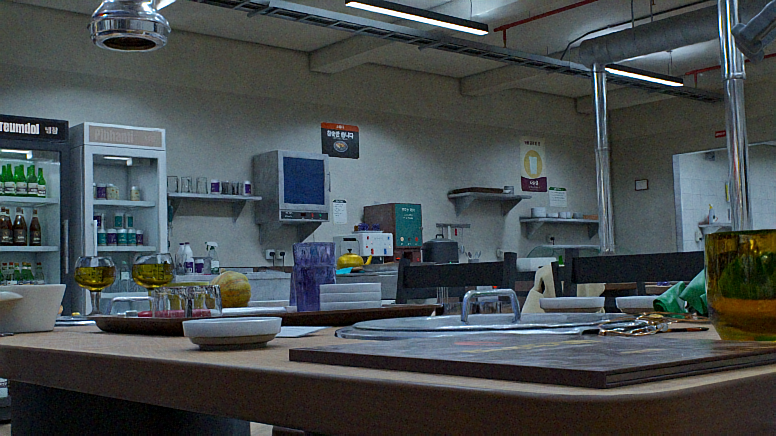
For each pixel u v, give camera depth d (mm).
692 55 8518
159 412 1497
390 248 7716
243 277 1967
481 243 9192
